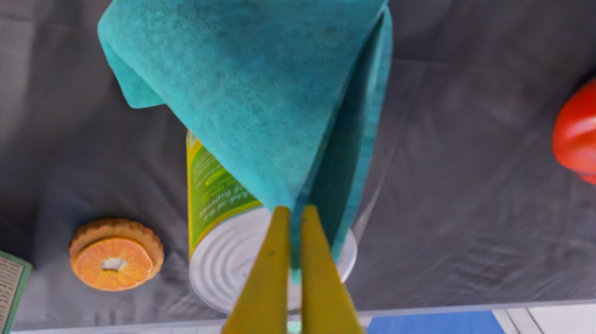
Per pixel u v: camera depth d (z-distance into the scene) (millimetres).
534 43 285
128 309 367
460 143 325
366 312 437
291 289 224
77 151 271
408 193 346
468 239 395
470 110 308
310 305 86
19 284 296
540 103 316
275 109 132
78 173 281
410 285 421
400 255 391
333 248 109
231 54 151
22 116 252
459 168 340
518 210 383
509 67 293
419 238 381
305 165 114
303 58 141
